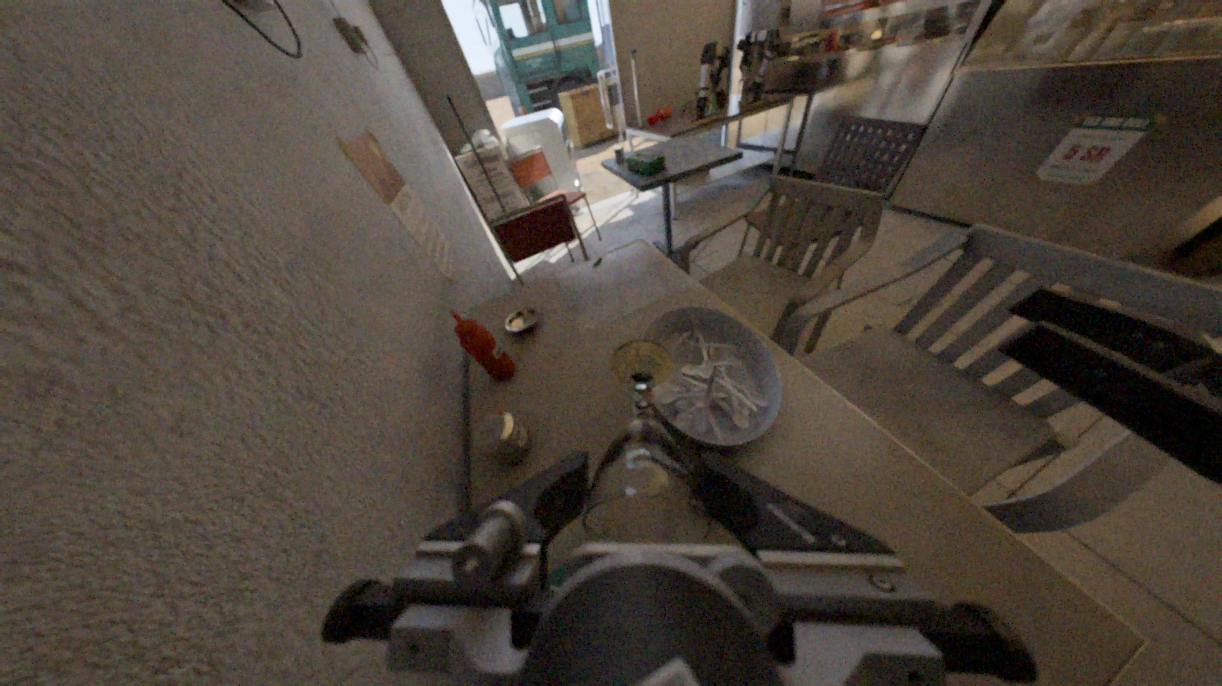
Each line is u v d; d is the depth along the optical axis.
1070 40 1.312
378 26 1.718
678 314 0.628
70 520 0.159
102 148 0.243
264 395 0.277
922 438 0.677
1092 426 0.964
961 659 0.064
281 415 0.283
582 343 0.687
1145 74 1.154
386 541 0.330
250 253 0.327
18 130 0.203
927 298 0.809
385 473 0.369
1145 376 0.138
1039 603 0.289
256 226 0.349
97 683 0.147
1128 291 0.528
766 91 2.726
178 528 0.193
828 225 1.027
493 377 0.636
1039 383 1.091
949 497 0.361
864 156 1.273
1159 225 1.256
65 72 0.242
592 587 0.055
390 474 0.376
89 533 0.163
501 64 6.800
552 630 0.051
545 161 2.373
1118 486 0.412
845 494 0.382
